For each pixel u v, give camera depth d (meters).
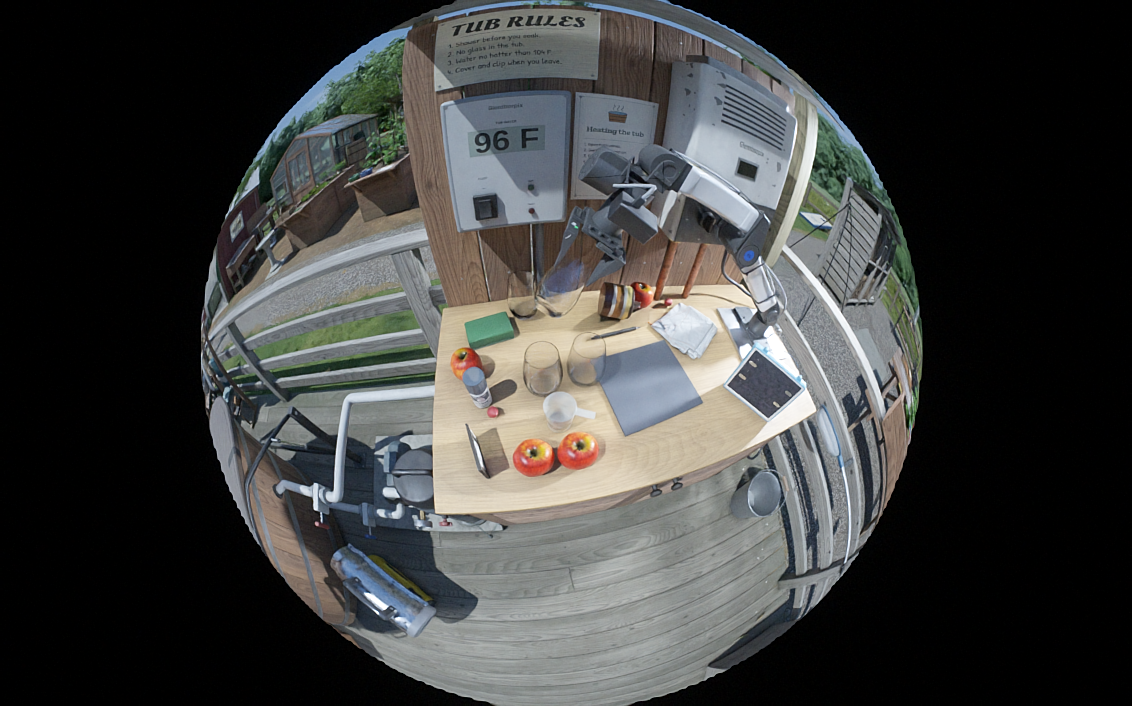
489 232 0.603
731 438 0.533
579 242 0.670
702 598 0.825
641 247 0.708
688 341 0.660
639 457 0.517
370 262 2.382
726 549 0.990
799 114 0.390
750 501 1.138
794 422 0.544
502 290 0.748
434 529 1.037
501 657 0.626
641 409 0.577
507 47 0.259
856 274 1.953
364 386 1.530
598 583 0.948
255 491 0.373
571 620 0.816
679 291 0.822
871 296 2.445
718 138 0.354
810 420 1.416
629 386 0.611
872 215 1.165
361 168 4.358
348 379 1.349
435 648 0.584
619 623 0.793
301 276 0.752
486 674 0.505
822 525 0.626
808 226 4.186
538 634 0.755
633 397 0.594
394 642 0.511
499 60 0.283
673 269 0.785
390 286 2.124
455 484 0.470
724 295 0.828
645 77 0.338
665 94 0.370
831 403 0.757
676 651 0.601
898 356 0.862
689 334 0.679
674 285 0.840
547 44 0.265
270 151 10.579
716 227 0.524
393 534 1.007
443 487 0.464
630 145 0.475
